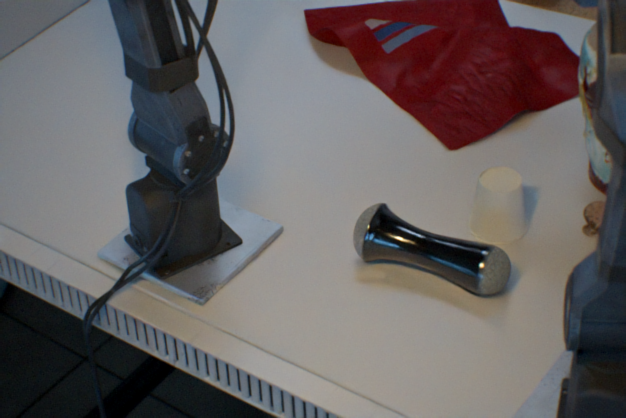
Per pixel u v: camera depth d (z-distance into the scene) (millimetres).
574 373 1149
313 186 1480
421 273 1366
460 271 1317
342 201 1458
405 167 1500
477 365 1264
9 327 2579
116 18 1224
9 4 1683
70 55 1703
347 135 1549
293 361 1279
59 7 1762
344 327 1310
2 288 2530
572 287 1083
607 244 1003
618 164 918
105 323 1380
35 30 1739
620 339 1096
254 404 1298
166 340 1335
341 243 1406
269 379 1265
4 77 1671
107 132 1572
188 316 1335
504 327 1301
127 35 1227
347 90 1619
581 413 1121
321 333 1305
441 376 1255
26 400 2431
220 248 1387
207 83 1642
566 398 1210
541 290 1339
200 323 1326
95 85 1648
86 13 1781
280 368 1276
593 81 1357
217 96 1619
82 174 1512
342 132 1554
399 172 1493
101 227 1440
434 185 1473
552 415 1200
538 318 1309
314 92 1618
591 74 1356
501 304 1326
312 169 1503
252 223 1422
